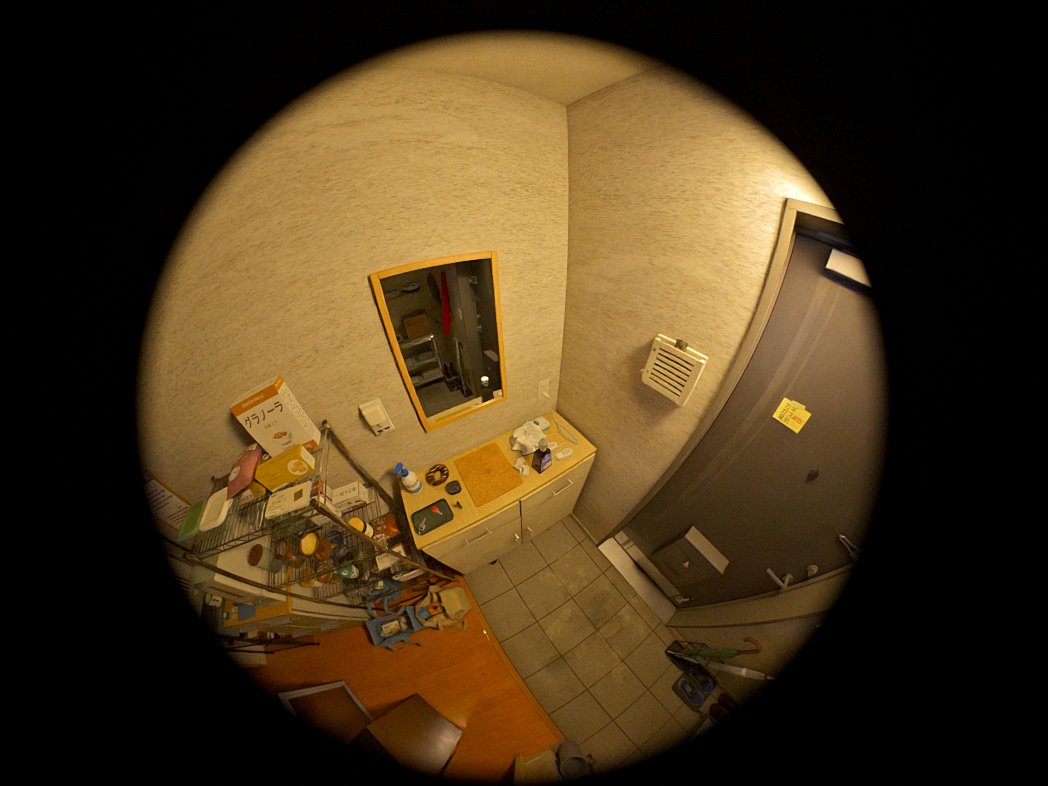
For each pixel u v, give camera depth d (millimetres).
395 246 462
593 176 468
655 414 696
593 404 987
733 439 551
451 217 486
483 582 1292
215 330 262
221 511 250
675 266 435
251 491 338
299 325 424
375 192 345
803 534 306
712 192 249
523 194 528
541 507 1073
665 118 199
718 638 505
